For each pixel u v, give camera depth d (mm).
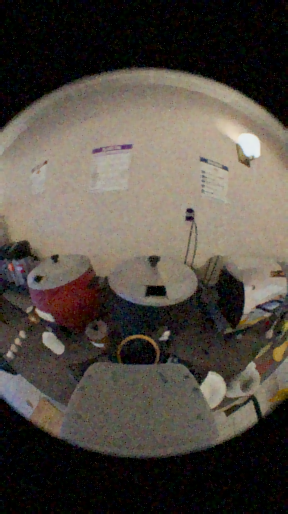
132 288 276
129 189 457
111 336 414
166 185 445
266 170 275
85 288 365
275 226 456
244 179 367
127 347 129
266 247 541
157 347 130
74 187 436
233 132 201
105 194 465
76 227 533
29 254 429
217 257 374
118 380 54
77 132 259
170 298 253
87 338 383
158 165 400
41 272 297
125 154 370
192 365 86
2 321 218
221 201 452
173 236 553
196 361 297
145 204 489
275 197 353
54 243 571
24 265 407
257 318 212
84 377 50
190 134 290
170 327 267
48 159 317
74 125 218
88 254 602
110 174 417
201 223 517
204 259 603
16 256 347
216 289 359
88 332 321
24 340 241
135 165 401
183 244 569
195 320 497
